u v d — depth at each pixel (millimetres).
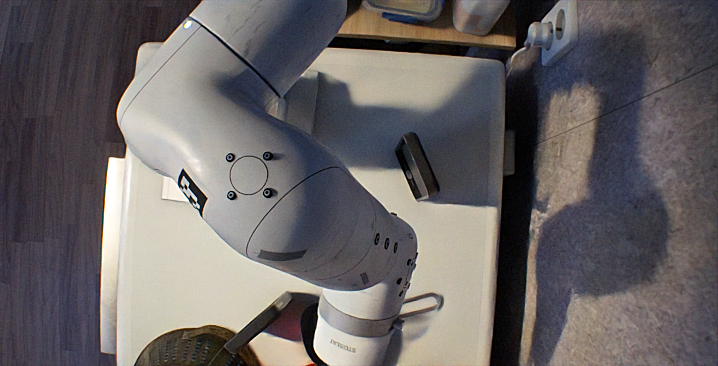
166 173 334
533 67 860
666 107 445
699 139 389
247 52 319
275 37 323
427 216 788
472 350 774
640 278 474
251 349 772
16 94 1675
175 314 774
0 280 1628
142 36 1691
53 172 1657
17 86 1677
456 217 788
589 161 620
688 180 404
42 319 1621
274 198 285
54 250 1639
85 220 1647
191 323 774
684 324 387
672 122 434
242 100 316
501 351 932
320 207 293
